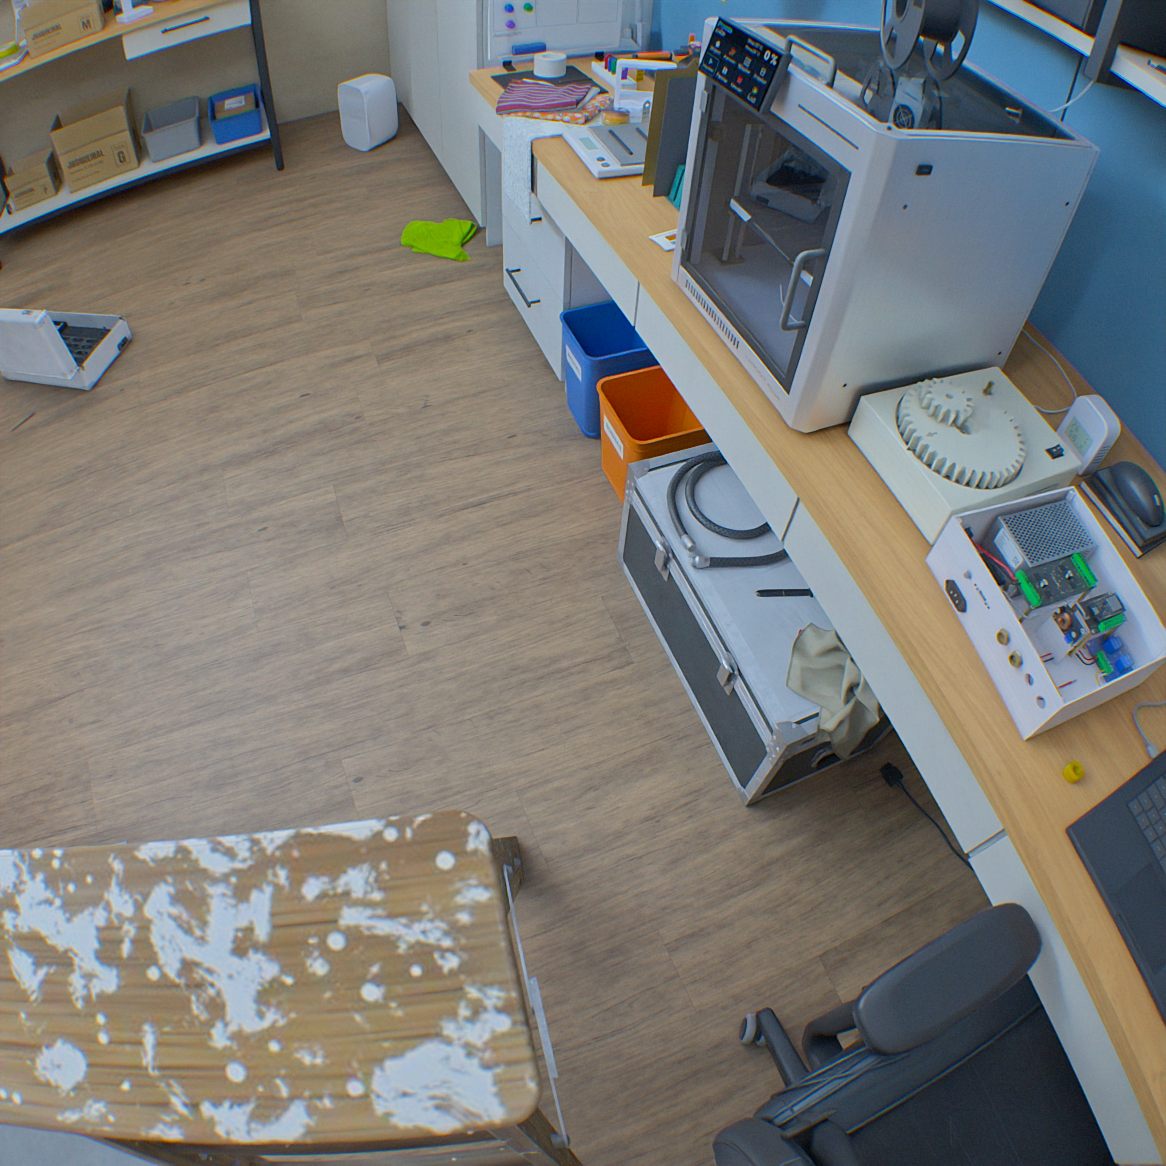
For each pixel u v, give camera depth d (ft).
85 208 9.316
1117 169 3.151
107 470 6.530
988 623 2.837
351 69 10.286
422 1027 1.186
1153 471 3.598
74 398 7.054
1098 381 3.871
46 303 8.006
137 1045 1.100
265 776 5.117
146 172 8.893
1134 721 2.782
